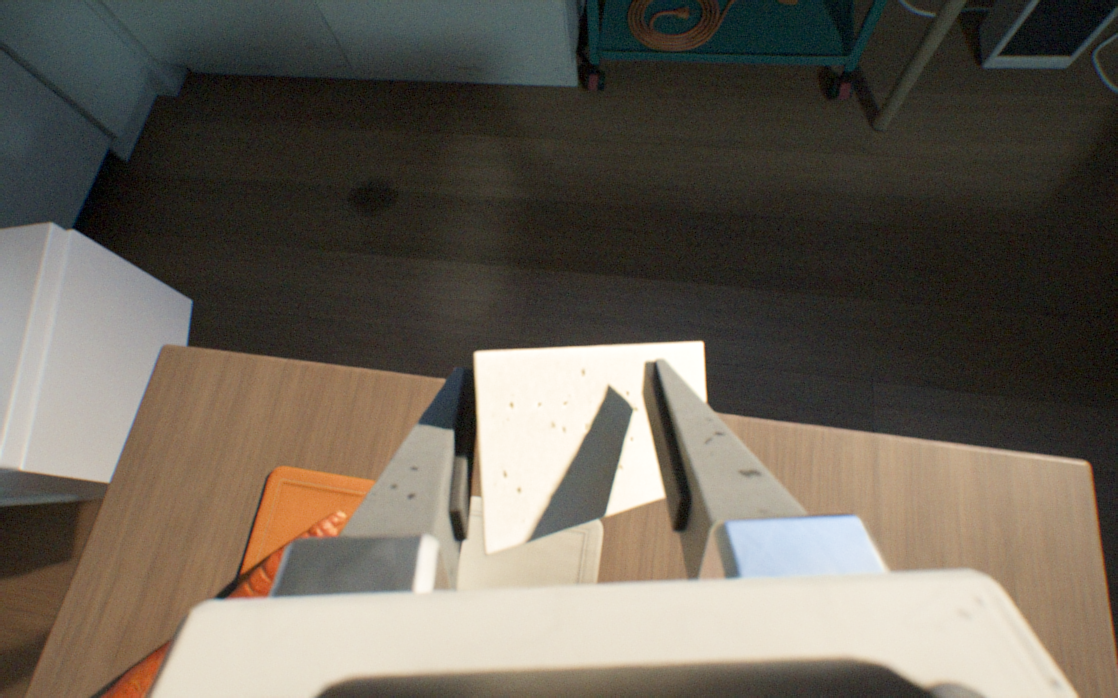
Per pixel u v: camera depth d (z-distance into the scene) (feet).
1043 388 3.933
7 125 4.438
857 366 4.136
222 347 4.849
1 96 4.381
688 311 4.428
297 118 5.543
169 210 5.384
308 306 4.869
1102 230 4.223
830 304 4.304
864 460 1.098
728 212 4.650
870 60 4.932
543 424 0.329
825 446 1.115
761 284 4.422
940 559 1.030
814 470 1.104
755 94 4.972
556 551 1.110
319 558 0.228
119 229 5.387
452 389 0.339
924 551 1.038
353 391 1.277
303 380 1.301
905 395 4.031
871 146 4.674
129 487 1.273
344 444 1.241
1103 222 4.241
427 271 4.829
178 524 1.231
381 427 1.242
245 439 1.274
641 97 5.112
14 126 4.483
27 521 4.574
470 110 5.308
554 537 1.118
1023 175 4.432
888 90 4.817
